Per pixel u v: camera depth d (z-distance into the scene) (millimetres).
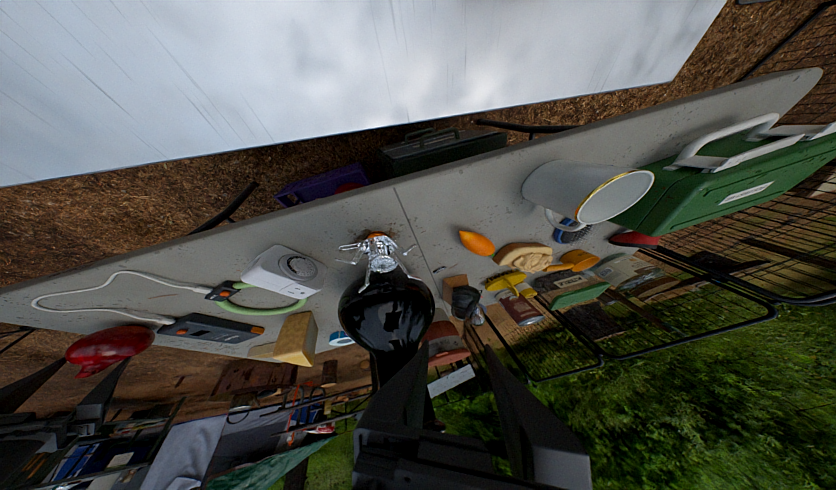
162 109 157
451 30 158
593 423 4907
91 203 742
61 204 724
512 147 249
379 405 98
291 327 373
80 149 164
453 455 74
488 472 69
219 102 160
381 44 155
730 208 288
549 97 211
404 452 83
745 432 3006
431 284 440
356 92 174
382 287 271
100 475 1952
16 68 128
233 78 152
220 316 359
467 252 373
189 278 274
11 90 134
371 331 245
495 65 181
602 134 241
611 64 200
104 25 123
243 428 4214
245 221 250
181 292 292
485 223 320
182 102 156
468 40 164
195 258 251
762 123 249
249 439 4123
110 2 118
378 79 171
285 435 4311
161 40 132
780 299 670
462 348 450
